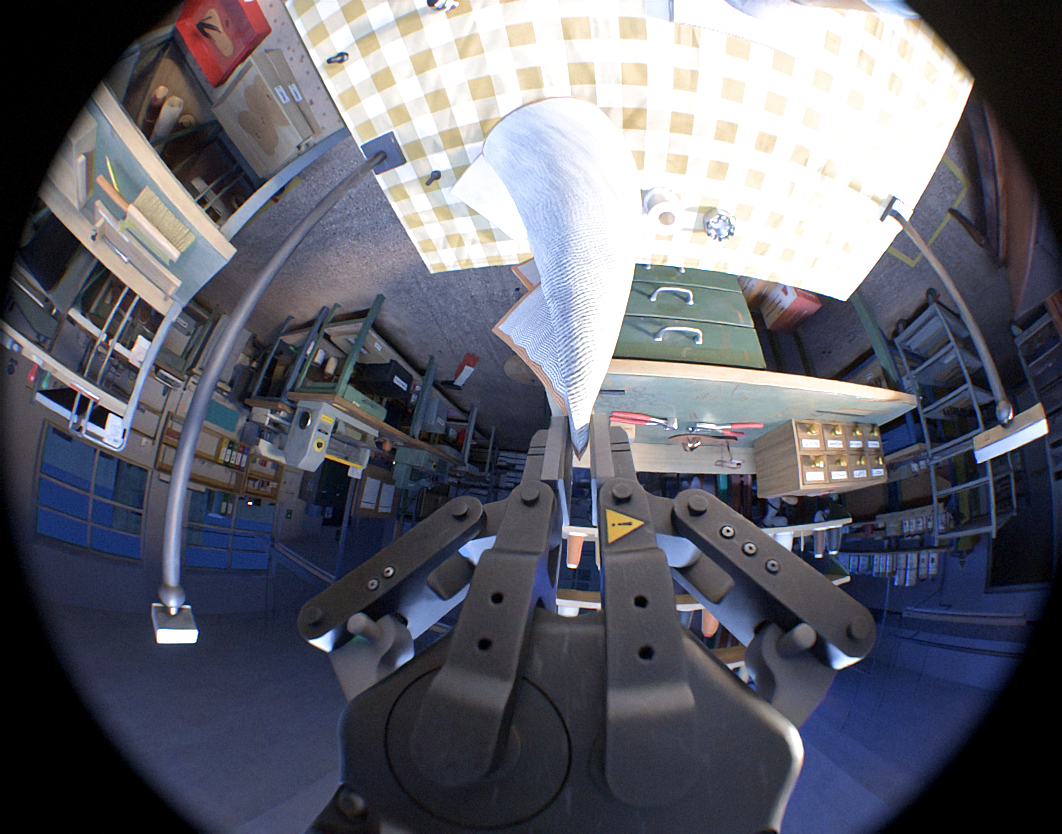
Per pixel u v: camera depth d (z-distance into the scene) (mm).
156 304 301
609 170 122
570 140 123
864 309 522
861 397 409
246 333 2060
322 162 715
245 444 2360
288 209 901
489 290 1551
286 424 1655
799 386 454
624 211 121
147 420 1075
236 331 151
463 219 408
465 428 3540
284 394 1453
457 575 71
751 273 405
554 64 169
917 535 668
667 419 692
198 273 307
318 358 1882
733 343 554
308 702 1165
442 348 2231
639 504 62
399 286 1547
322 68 118
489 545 68
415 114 227
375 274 1442
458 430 3690
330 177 799
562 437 93
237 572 2118
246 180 551
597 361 100
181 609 65
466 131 260
